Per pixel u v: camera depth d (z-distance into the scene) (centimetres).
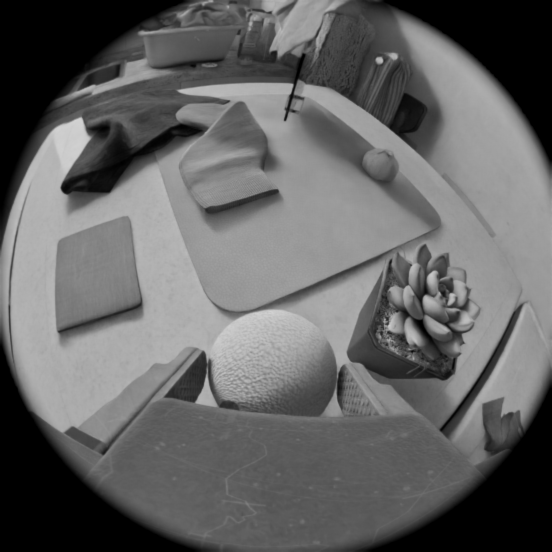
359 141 38.7
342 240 25.4
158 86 62.0
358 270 24.4
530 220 35.3
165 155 27.0
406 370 15.3
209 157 26.8
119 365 15.3
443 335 11.8
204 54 65.1
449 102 41.6
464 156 45.5
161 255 20.7
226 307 19.3
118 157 23.3
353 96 66.1
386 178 31.5
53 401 11.9
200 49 61.9
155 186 24.6
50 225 19.2
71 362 14.1
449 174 51.5
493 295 28.2
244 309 19.5
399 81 44.7
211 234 22.4
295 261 22.8
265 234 23.6
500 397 20.7
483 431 18.1
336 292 22.6
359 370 12.0
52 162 24.0
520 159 32.2
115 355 15.6
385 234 27.4
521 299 42.0
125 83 52.6
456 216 35.4
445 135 47.5
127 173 24.9
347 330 20.9
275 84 48.9
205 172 25.2
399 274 14.8
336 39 44.8
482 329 24.5
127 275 18.6
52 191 21.5
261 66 73.5
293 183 28.3
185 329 18.1
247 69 70.6
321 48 47.5
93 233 19.7
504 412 19.6
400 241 27.5
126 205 22.6
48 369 13.0
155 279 19.5
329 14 38.4
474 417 19.0
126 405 6.1
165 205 23.6
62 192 20.5
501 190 40.1
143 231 21.5
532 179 31.3
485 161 41.0
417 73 44.2
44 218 19.4
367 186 31.5
